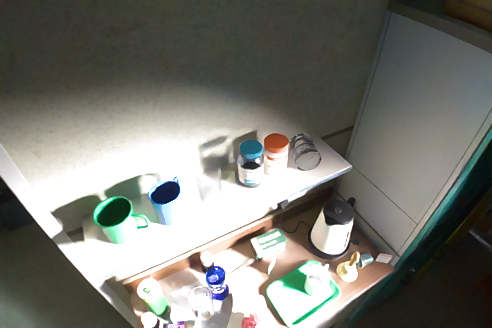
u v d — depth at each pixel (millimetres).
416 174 944
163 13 555
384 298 1742
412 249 1070
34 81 507
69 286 1936
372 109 1024
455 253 2160
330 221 1262
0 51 445
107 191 754
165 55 611
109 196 768
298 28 735
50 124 573
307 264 1143
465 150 762
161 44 592
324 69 874
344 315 1492
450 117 772
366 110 1051
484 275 2010
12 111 516
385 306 1878
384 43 883
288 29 722
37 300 1842
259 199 816
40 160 607
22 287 1900
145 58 593
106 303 1866
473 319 1776
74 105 576
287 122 941
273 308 1032
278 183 862
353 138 1163
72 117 589
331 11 751
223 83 728
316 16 738
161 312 976
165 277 1109
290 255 1189
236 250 1203
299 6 695
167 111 698
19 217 2208
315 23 751
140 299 1044
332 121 1061
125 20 527
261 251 1128
